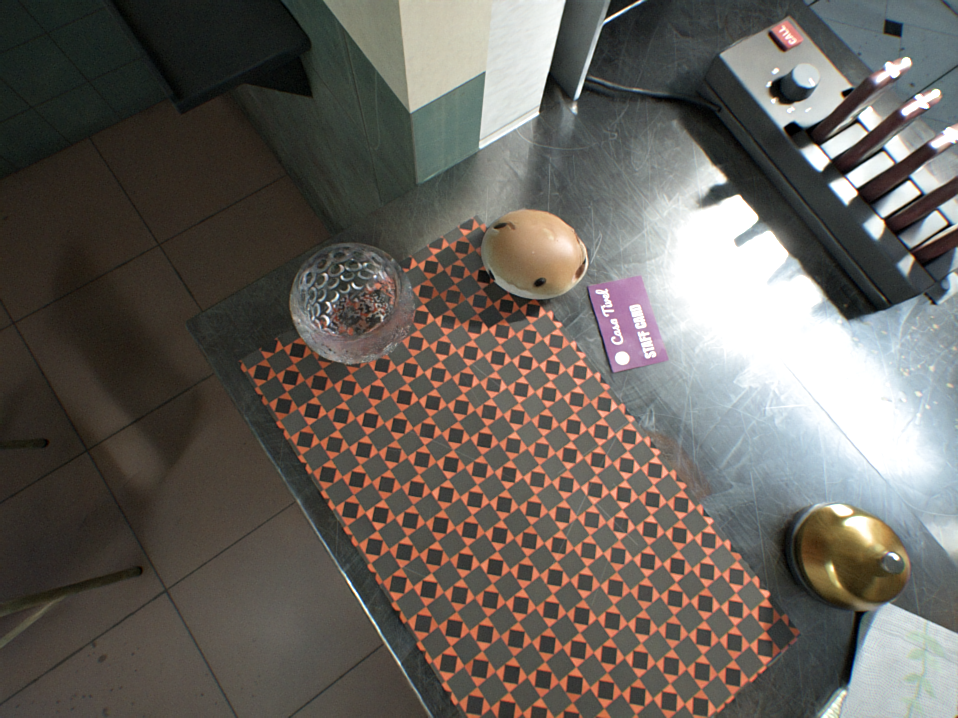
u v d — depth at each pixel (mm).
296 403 468
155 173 1549
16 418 1366
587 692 427
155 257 1489
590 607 442
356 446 462
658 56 623
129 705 1232
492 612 437
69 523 1315
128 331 1436
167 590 1292
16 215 1494
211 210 1533
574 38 540
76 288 1455
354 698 1261
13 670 1236
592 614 441
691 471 476
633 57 621
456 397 478
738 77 559
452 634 431
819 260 572
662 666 435
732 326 511
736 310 515
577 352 494
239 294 490
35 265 1464
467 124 499
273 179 1568
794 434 489
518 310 501
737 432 487
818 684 440
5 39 1256
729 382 498
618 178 542
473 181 532
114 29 1372
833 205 540
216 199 1542
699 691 432
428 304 497
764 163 584
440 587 439
